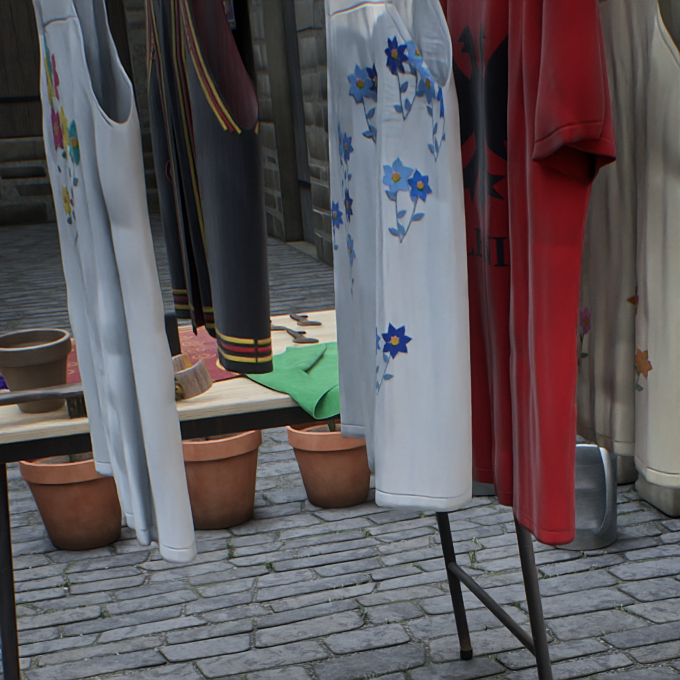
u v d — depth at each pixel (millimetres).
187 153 1294
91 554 3525
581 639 2868
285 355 2100
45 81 1365
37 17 1254
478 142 1426
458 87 1427
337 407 1882
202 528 3656
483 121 1371
